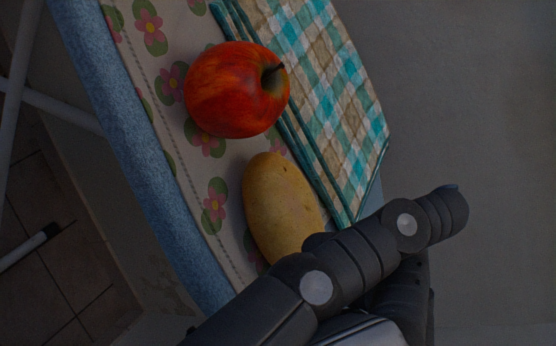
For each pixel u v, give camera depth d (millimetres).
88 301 1132
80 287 1121
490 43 530
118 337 1106
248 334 143
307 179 422
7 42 983
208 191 316
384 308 169
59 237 1099
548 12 479
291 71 400
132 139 277
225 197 329
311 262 167
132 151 280
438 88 588
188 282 311
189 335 153
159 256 1054
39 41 939
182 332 1050
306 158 406
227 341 142
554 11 475
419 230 185
